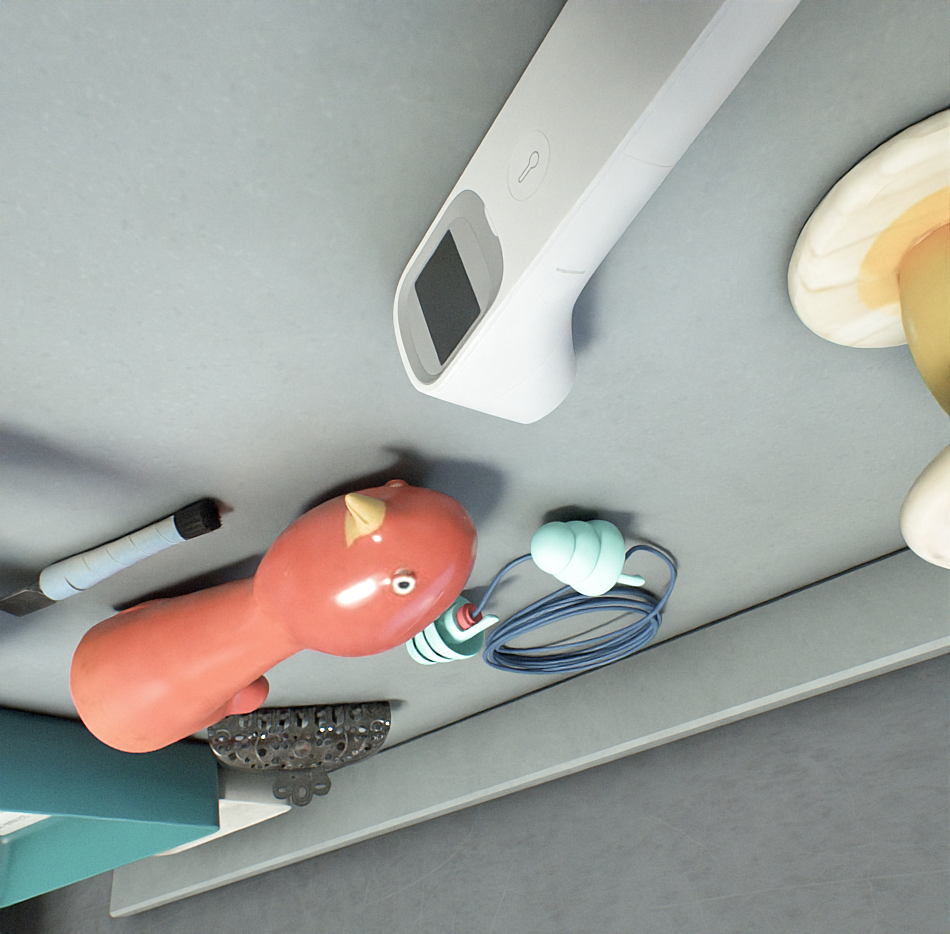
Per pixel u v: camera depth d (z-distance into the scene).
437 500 0.257
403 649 0.409
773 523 0.349
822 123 0.185
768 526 0.351
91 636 0.312
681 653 0.438
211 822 0.457
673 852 0.423
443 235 0.189
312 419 0.248
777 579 0.401
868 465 0.319
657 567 0.370
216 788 0.472
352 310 0.213
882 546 0.385
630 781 0.453
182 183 0.176
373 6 0.151
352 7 0.150
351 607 0.250
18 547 0.284
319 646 0.265
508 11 0.155
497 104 0.171
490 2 0.153
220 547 0.303
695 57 0.129
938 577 0.373
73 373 0.218
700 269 0.218
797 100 0.180
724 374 0.258
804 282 0.215
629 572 0.370
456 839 0.509
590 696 0.462
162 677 0.290
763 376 0.262
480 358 0.179
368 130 0.171
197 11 0.147
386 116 0.169
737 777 0.418
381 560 0.247
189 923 0.633
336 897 0.552
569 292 0.170
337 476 0.275
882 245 0.206
